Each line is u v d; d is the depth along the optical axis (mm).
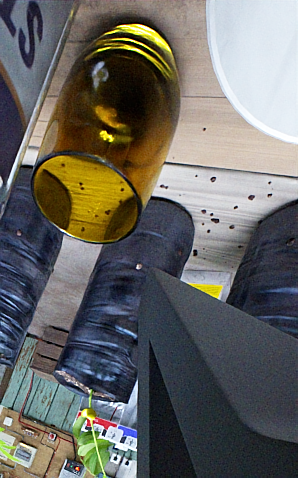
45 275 324
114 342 276
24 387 3415
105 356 276
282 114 101
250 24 92
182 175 247
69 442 3174
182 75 185
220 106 193
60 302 2246
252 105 99
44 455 3255
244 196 245
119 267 279
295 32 98
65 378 341
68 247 1521
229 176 234
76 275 1764
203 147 220
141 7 164
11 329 310
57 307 2365
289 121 101
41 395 3354
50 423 3304
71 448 3179
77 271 1716
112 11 170
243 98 98
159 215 270
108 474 3100
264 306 227
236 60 94
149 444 54
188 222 276
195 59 176
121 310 278
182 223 273
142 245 272
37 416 3351
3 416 3416
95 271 301
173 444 53
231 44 91
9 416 3396
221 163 226
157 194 274
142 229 273
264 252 238
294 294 218
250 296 237
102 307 282
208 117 201
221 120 200
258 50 96
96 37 183
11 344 316
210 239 301
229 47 91
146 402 59
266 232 243
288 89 100
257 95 99
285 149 202
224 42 89
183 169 243
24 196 293
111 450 3107
